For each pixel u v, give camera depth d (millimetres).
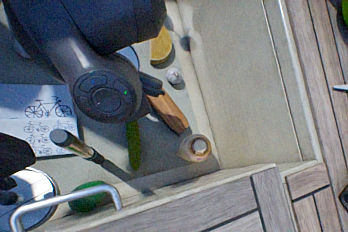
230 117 580
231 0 444
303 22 347
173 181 656
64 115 540
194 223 248
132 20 244
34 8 208
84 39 233
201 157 552
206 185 268
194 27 631
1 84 488
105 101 249
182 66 692
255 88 450
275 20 355
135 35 264
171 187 553
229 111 576
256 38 407
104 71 231
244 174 291
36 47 227
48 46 222
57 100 534
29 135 503
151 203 238
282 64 366
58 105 535
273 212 298
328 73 366
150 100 601
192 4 604
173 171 658
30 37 219
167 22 678
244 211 278
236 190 274
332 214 348
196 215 250
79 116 560
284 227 304
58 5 212
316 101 349
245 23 424
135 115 413
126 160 601
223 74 553
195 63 694
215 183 272
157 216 231
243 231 275
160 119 647
